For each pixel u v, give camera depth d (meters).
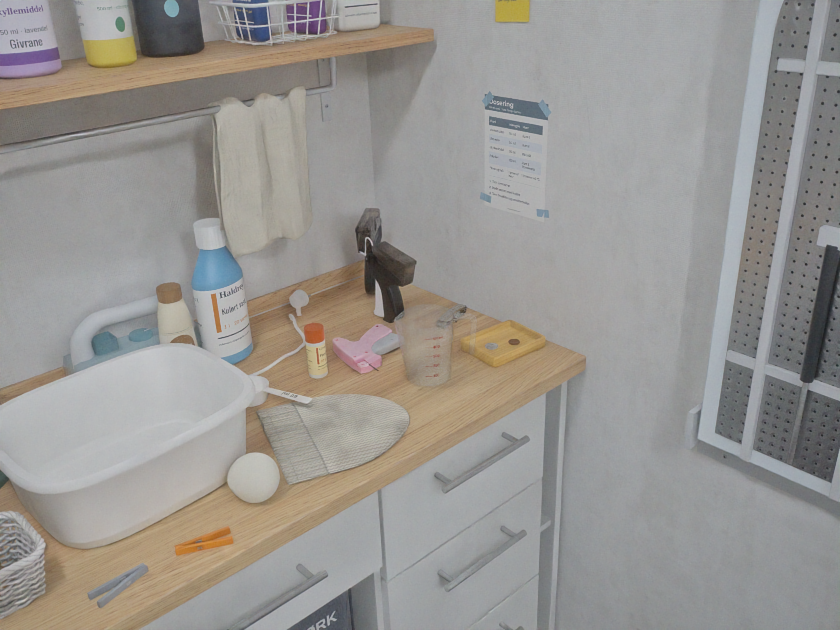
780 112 1.045
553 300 1.511
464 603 1.489
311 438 1.252
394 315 1.602
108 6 1.157
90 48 1.181
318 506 1.119
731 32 1.106
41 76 1.142
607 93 1.282
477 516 1.432
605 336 1.446
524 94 1.407
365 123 1.735
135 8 1.241
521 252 1.533
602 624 1.704
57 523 1.026
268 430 1.276
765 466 1.233
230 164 1.329
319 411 1.322
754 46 1.045
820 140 1.019
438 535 1.368
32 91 1.063
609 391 1.480
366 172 1.777
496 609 1.575
